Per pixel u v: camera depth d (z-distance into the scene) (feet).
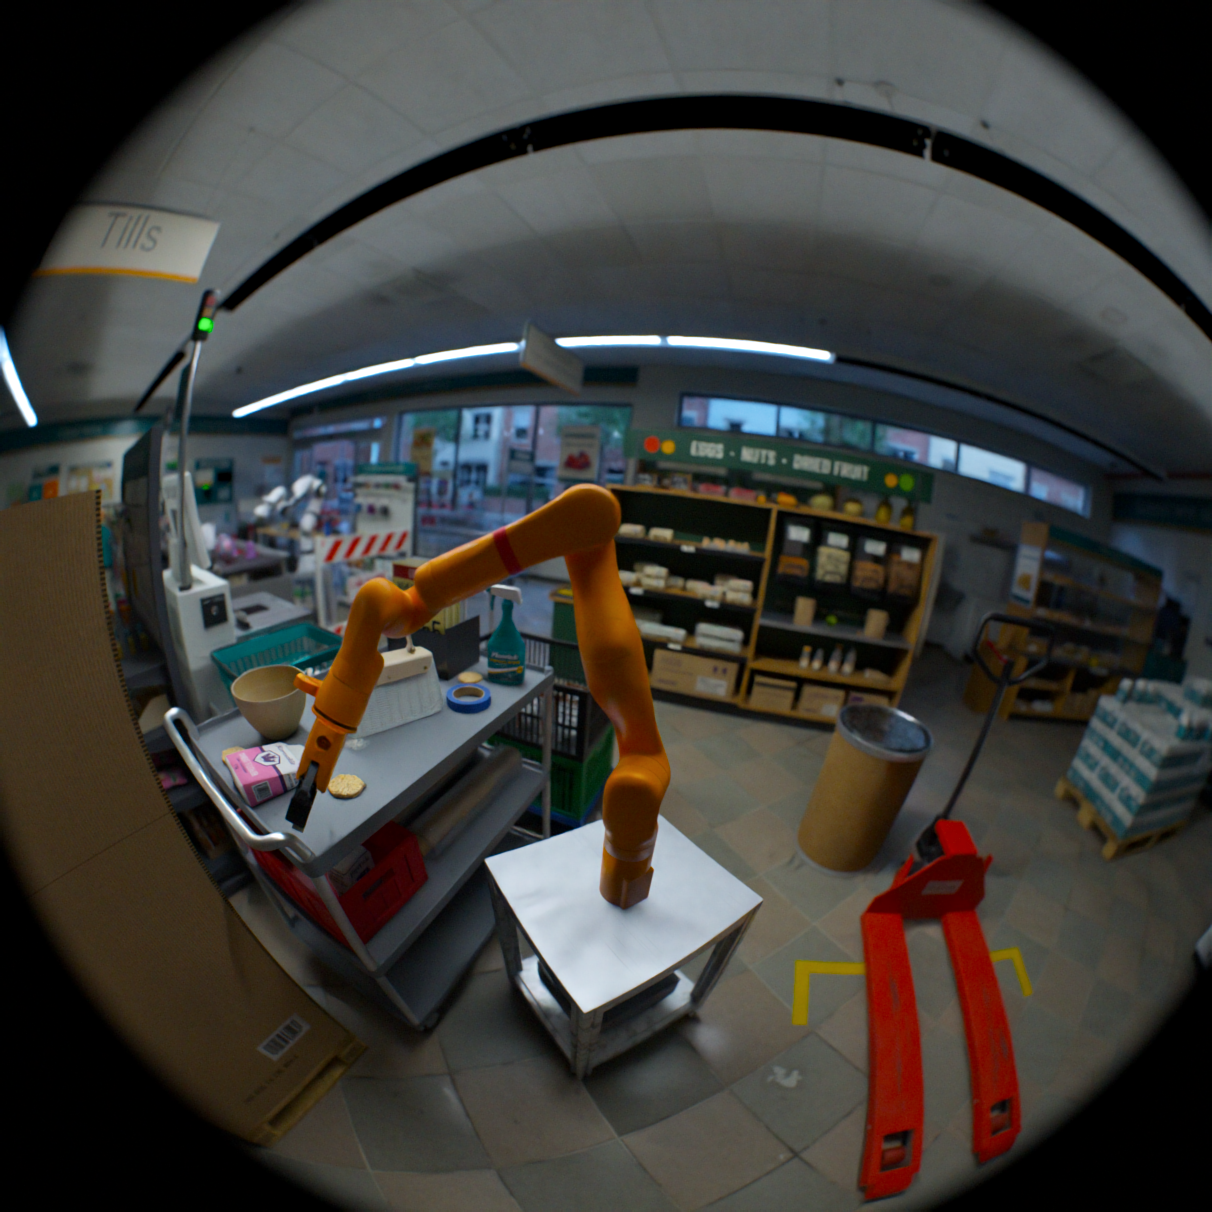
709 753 7.662
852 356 9.538
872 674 8.266
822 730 8.644
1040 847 4.106
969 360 8.778
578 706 4.520
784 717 8.839
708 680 9.089
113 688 0.675
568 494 1.745
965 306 6.260
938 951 2.947
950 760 7.289
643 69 2.354
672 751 7.639
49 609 0.366
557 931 1.906
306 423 23.855
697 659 9.065
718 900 2.237
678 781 6.742
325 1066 1.147
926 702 10.303
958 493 14.290
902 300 7.202
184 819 2.682
